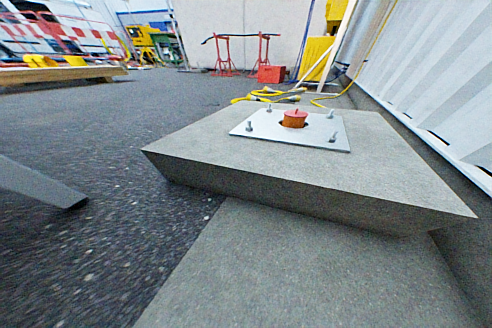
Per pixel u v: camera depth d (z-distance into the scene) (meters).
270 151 0.304
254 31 2.617
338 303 0.207
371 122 0.454
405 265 0.247
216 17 2.618
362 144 0.335
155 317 0.193
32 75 1.305
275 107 0.574
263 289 0.218
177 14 2.747
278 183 0.252
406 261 0.252
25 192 0.249
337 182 0.231
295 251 0.262
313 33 2.411
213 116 0.476
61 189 0.289
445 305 0.207
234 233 0.287
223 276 0.230
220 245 0.268
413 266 0.246
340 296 0.213
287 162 0.273
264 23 2.498
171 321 0.190
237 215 0.319
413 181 0.235
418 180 0.238
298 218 0.316
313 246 0.269
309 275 0.233
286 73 3.072
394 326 0.190
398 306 0.205
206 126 0.407
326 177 0.240
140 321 0.190
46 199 0.275
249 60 2.992
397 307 0.205
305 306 0.204
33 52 4.972
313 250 0.264
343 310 0.201
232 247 0.266
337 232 0.292
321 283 0.225
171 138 0.344
